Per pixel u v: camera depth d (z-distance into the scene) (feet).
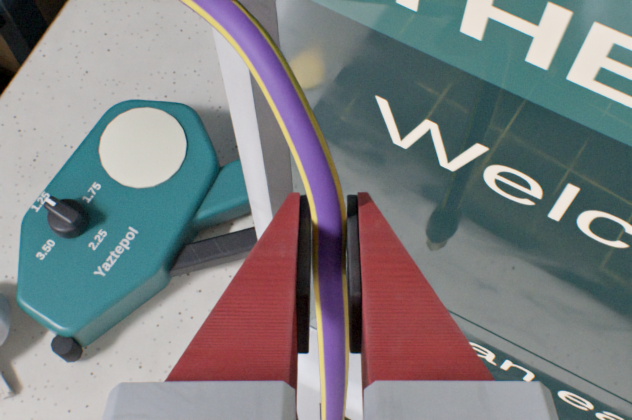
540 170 0.619
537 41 0.497
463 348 0.476
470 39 0.525
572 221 0.662
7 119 2.329
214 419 0.411
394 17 0.543
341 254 0.620
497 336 0.978
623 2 0.439
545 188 0.638
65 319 2.032
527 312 0.871
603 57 0.482
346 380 0.748
